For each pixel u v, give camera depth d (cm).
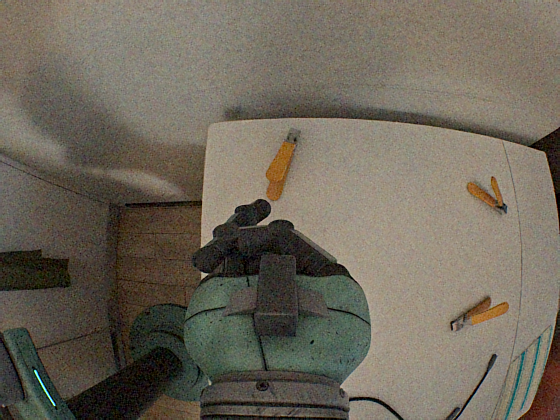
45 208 55.9
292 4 18.7
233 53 26.0
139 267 105.6
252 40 24.0
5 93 17.1
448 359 27.6
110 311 94.0
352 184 34.0
